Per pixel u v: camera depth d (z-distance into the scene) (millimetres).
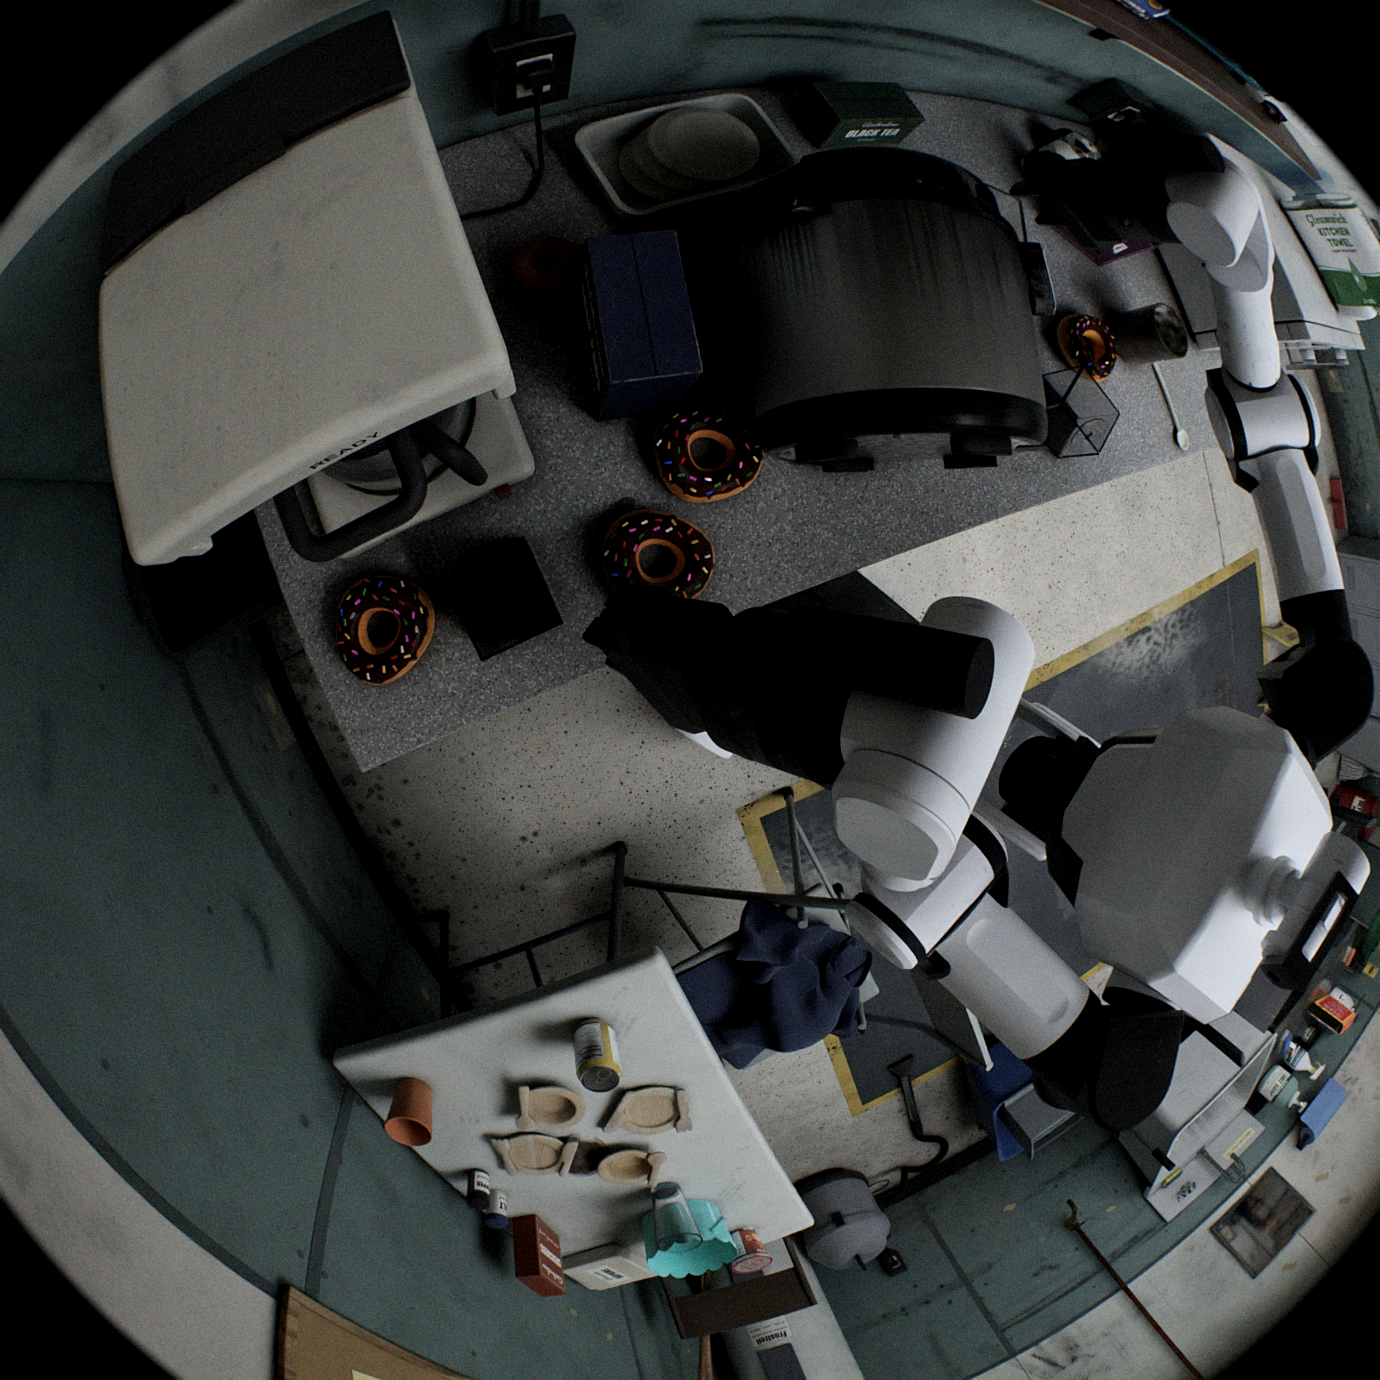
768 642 339
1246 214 206
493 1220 905
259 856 1001
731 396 515
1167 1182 1559
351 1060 863
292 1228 539
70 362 374
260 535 1266
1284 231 389
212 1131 528
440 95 358
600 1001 916
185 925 707
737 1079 1945
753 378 489
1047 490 686
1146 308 573
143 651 814
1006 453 424
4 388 282
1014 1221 1879
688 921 1754
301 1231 551
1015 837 797
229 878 877
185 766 861
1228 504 1865
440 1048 886
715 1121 1029
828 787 1550
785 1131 2068
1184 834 432
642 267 414
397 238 202
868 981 1376
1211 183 207
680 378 454
